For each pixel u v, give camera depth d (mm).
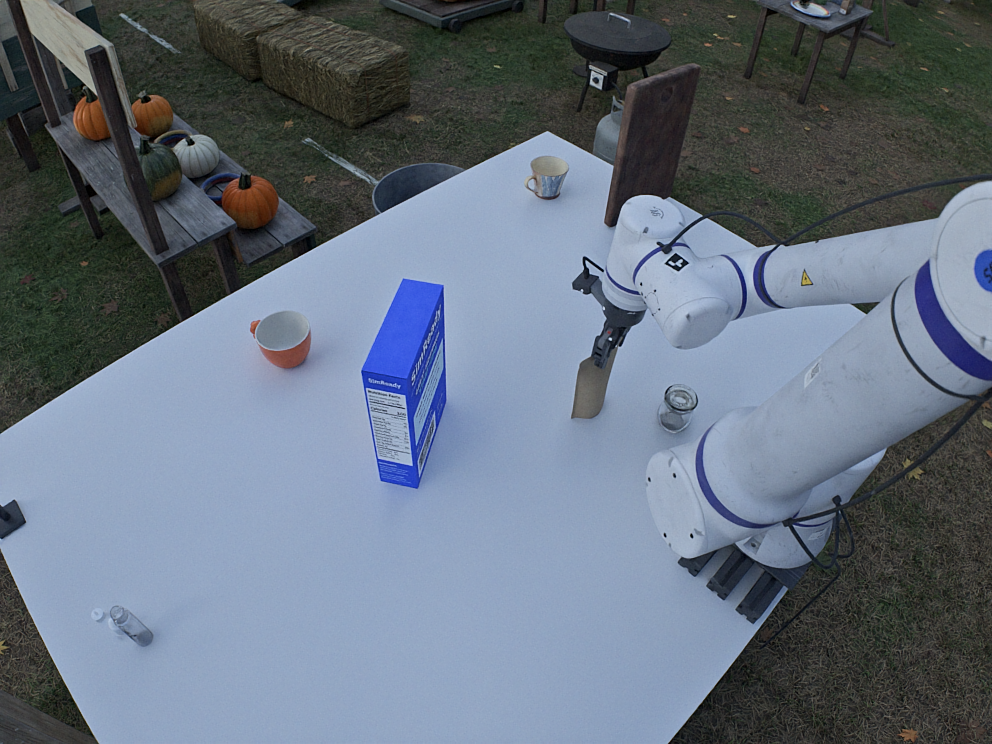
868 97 4296
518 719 968
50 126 2468
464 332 1487
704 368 1446
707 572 1137
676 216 988
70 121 2495
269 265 2826
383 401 1045
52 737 1193
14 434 1252
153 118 2594
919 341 490
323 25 3766
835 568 2006
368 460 1262
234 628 1036
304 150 3429
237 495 1198
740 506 806
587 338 1490
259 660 1005
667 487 937
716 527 872
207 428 1291
